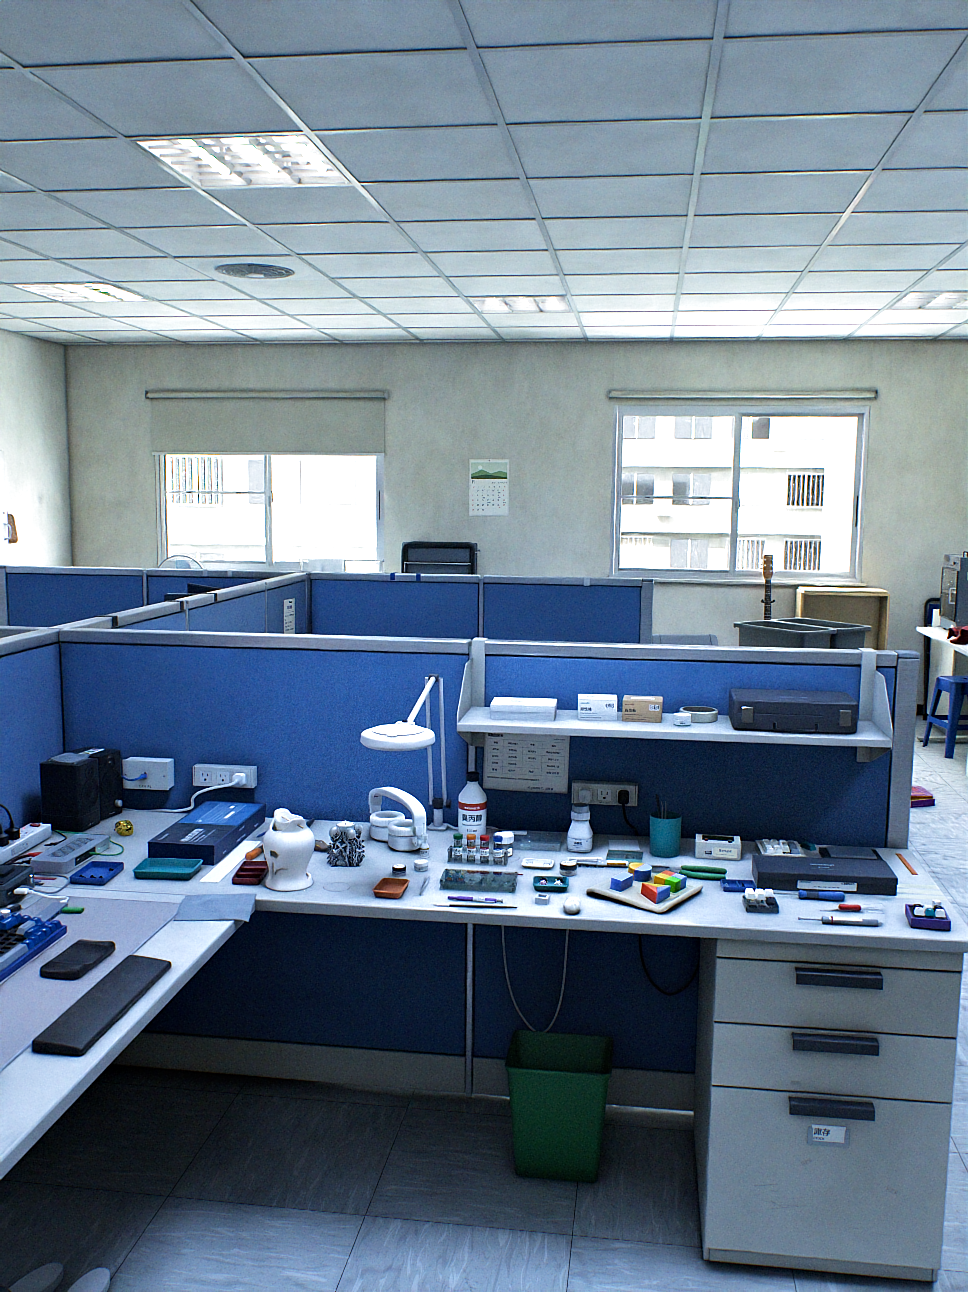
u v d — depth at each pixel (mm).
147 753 2969
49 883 2410
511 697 2755
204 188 4202
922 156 3724
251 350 8658
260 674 2900
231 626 4209
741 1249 2312
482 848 2562
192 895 2344
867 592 7988
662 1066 2893
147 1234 2431
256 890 2382
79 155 3814
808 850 2692
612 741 2801
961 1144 2803
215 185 4165
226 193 4288
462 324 7561
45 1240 2407
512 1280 2302
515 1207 2538
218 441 8769
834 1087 2242
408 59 2939
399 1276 2310
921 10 2608
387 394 8539
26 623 5384
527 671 2806
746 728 2564
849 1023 2221
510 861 2588
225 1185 2607
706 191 4188
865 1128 2244
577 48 2844
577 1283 2295
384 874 2491
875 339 8040
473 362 8447
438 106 3296
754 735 2527
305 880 2399
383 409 8567
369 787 2900
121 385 8830
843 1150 2256
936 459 8102
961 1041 3336
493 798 2860
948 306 6703
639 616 4994
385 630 5155
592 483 8447
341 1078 3018
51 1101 1551
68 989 1893
